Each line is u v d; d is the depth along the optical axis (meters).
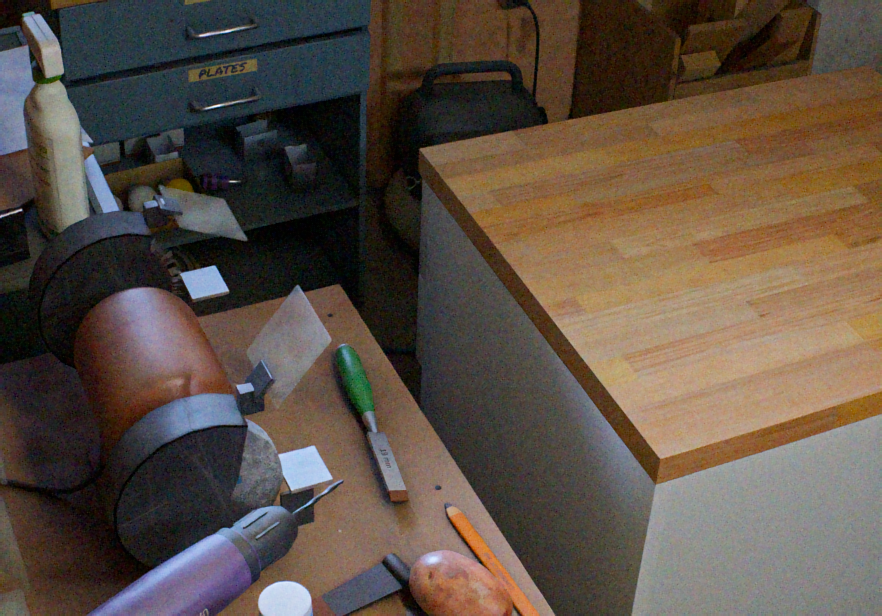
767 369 1.690
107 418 1.368
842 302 1.796
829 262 1.861
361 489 1.555
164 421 1.282
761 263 1.853
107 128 2.656
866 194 1.991
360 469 1.579
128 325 1.413
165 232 2.904
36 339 1.802
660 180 1.993
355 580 1.445
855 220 1.939
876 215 1.951
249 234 3.361
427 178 2.026
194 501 1.316
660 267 1.837
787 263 1.855
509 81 3.325
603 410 1.671
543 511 1.899
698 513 1.653
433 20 3.480
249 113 2.790
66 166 1.746
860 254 1.878
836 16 3.751
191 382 1.365
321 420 1.637
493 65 3.237
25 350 1.804
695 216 1.929
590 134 2.079
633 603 1.705
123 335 1.406
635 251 1.861
